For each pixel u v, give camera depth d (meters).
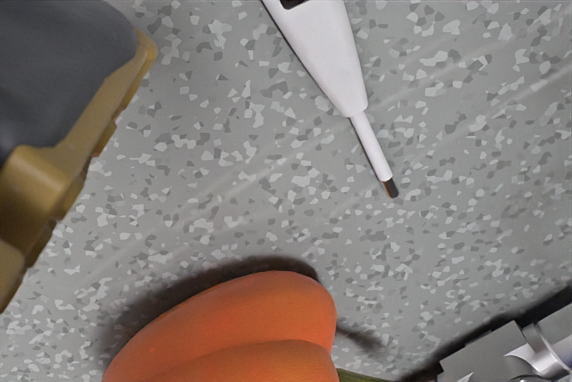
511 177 0.246
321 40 0.200
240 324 0.233
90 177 0.237
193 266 0.261
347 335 0.287
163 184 0.240
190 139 0.230
